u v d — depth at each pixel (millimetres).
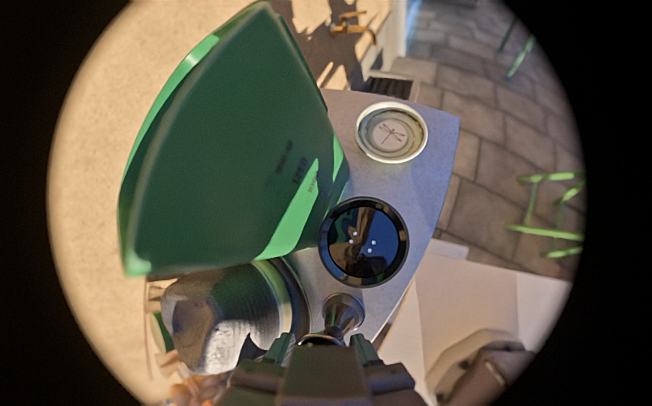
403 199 176
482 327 170
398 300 153
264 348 143
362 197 140
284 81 58
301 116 77
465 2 864
